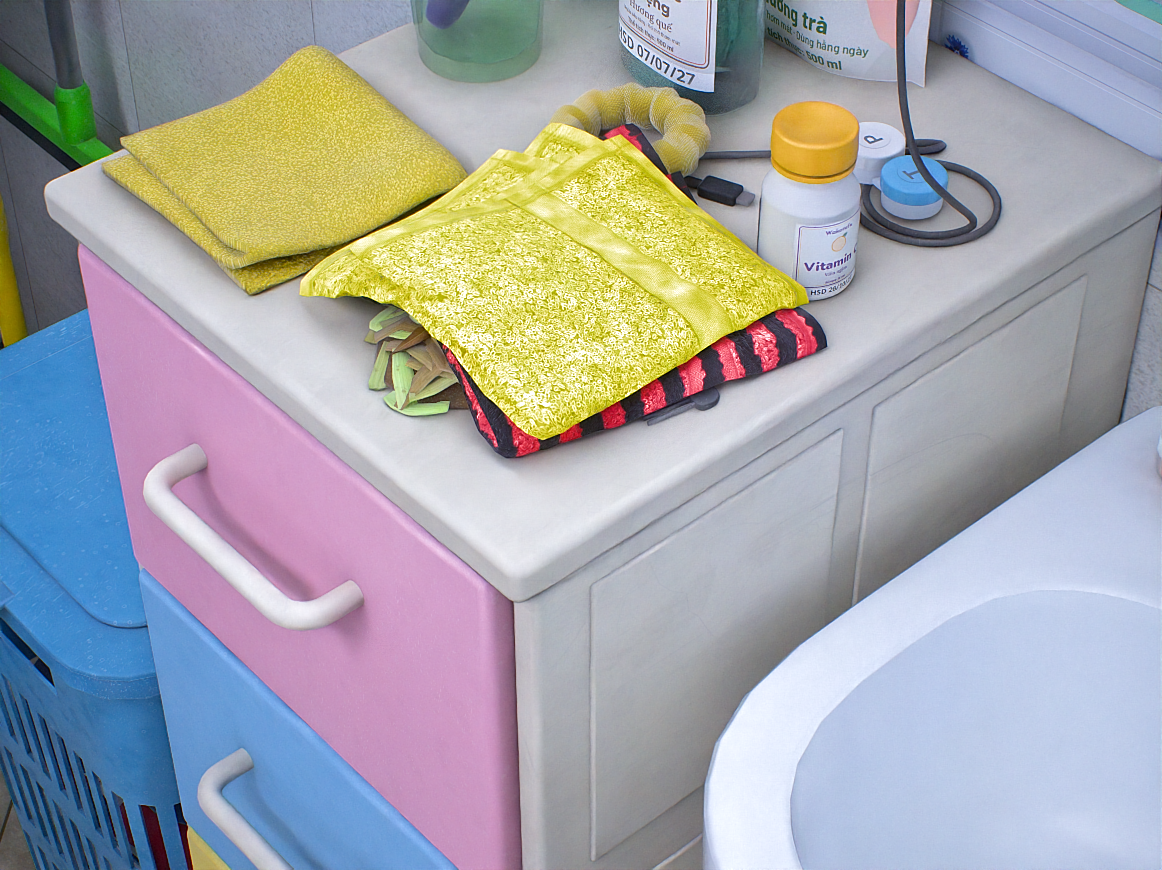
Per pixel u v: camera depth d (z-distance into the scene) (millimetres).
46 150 2120
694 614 1028
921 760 1101
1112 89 1141
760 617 1072
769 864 956
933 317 1039
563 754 1017
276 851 1217
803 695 1027
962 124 1155
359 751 1134
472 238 995
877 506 1094
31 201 2357
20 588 1482
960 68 1195
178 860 1590
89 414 1604
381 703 1084
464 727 1022
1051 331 1125
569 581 949
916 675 1070
